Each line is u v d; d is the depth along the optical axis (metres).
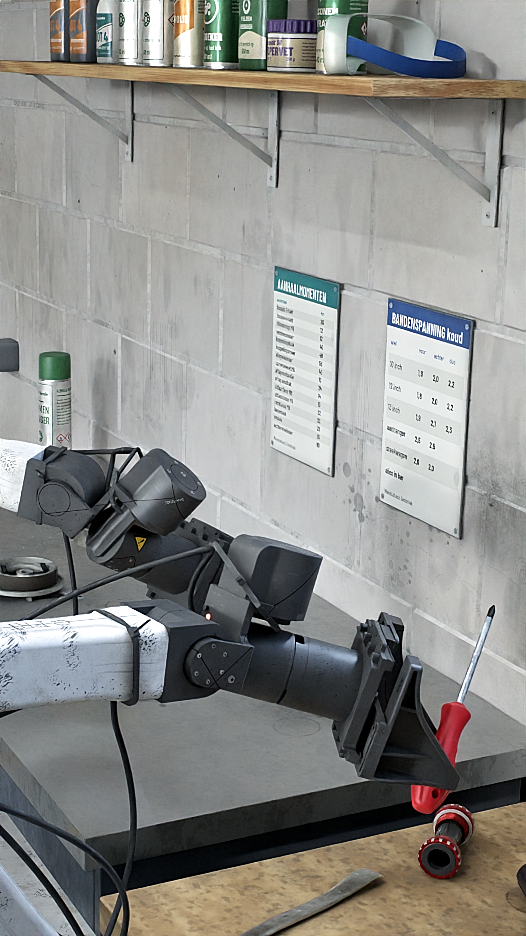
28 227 3.626
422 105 2.138
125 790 1.843
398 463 2.267
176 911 1.586
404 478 2.256
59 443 3.197
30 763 1.906
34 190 3.565
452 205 2.096
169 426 3.004
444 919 1.584
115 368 3.225
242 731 2.011
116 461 3.268
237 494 2.764
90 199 3.263
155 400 3.053
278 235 2.542
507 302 2.007
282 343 2.552
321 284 2.420
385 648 1.227
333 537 2.470
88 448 3.407
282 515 2.620
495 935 1.557
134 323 3.114
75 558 2.678
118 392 3.226
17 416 3.824
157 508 1.514
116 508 1.523
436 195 2.127
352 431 2.398
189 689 1.171
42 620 1.128
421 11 2.119
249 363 2.676
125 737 1.985
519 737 2.015
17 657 1.084
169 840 1.778
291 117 2.465
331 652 1.240
